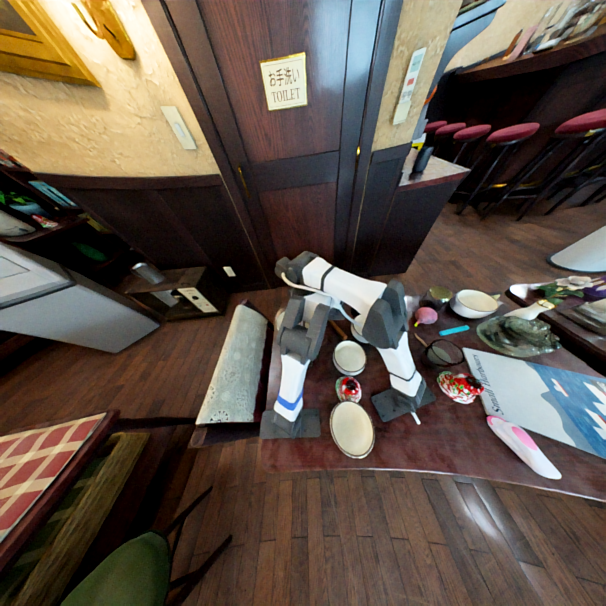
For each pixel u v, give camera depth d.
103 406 1.252
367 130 0.906
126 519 0.805
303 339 0.319
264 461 0.487
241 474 0.940
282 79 0.794
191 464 0.993
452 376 0.535
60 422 0.702
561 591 0.756
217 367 0.504
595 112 1.753
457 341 0.650
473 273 1.692
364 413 0.487
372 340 0.342
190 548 0.843
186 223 1.230
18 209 1.777
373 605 0.733
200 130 0.891
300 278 0.400
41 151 0.991
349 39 0.745
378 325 0.294
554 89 1.953
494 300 0.671
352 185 1.092
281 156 0.971
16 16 0.752
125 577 0.558
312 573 0.769
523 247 1.845
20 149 0.995
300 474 0.913
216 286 1.601
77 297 1.205
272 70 0.780
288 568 0.780
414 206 1.250
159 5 0.703
